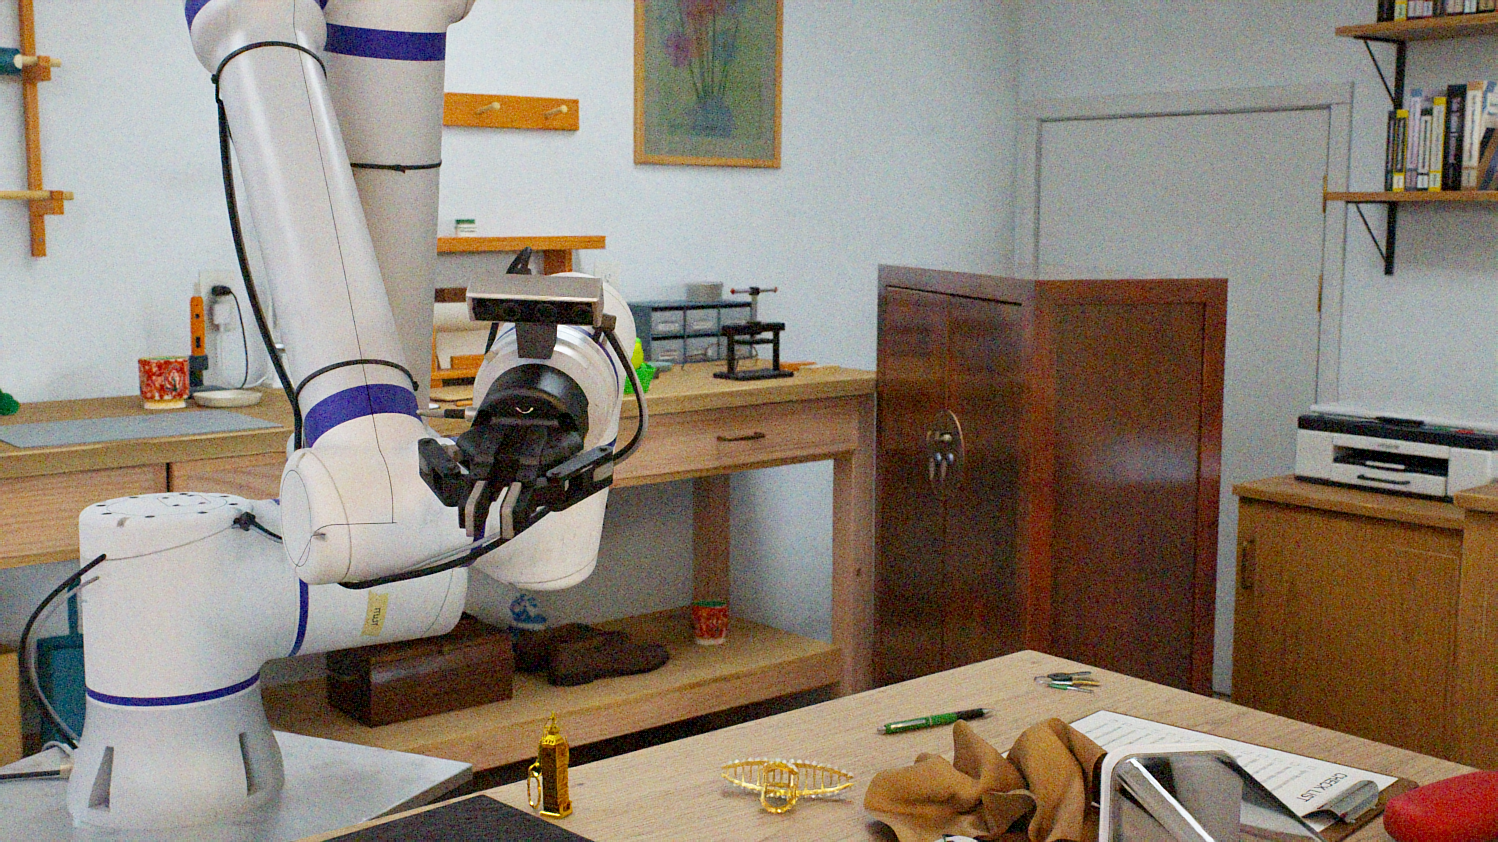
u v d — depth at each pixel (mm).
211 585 1565
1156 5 4327
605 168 3810
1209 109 4220
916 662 3348
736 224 4076
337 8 1518
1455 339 3793
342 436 1234
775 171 4141
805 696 4318
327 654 3214
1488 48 3687
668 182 3930
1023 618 2855
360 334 1273
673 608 4000
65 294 3065
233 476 2665
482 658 3217
